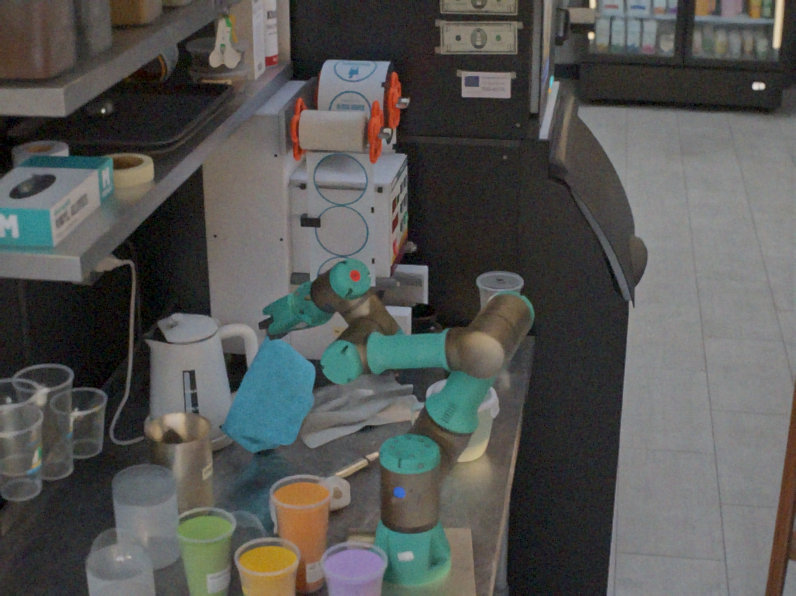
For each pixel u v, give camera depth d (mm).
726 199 6482
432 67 2719
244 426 2321
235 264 2614
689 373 4681
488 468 2353
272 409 2331
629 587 3486
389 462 1944
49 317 2380
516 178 2782
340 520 2197
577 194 2775
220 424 2420
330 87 2575
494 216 2823
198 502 2191
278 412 2334
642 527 3757
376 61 2622
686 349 4868
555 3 3122
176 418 2232
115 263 2466
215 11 2178
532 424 3001
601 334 2886
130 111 2292
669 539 3697
